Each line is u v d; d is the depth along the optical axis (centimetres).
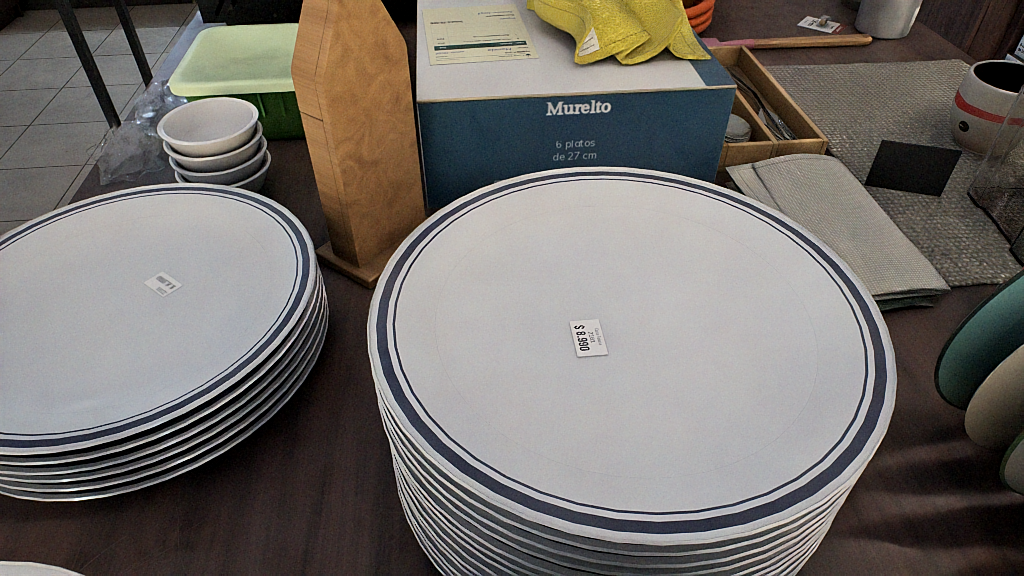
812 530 30.2
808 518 28.6
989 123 69.3
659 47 63.3
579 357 34.7
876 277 54.2
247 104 64.3
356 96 49.5
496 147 62.4
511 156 63.2
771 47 94.4
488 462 28.5
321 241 62.3
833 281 37.1
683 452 30.2
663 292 38.4
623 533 26.1
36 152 299.3
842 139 75.5
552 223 42.7
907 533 40.9
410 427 29.8
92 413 39.7
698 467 29.3
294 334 44.9
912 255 56.8
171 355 44.1
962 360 40.7
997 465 44.4
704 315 37.0
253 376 42.2
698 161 65.7
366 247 57.4
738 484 28.0
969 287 57.5
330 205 54.8
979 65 72.0
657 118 62.0
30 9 430.1
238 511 42.0
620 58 62.9
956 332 39.2
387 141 54.2
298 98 49.1
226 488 43.2
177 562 39.6
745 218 41.6
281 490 43.1
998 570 39.2
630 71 62.7
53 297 48.3
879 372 32.1
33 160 294.3
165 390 41.0
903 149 65.0
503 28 70.2
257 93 70.3
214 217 54.3
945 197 67.2
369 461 44.8
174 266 50.9
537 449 29.9
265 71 71.6
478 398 32.2
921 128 77.6
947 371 41.8
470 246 40.4
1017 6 232.1
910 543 40.4
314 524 41.4
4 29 406.8
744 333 36.0
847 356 33.3
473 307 37.4
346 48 46.9
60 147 302.4
